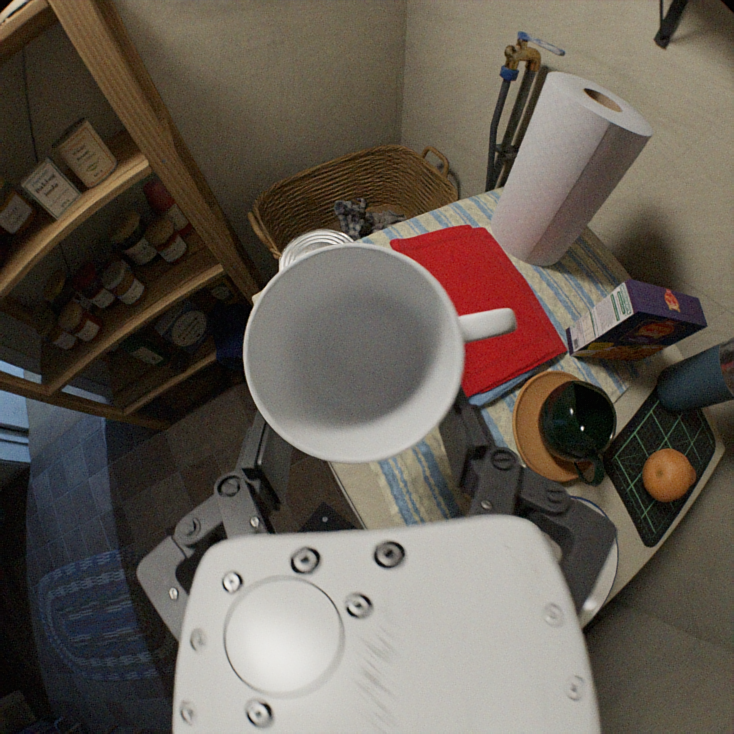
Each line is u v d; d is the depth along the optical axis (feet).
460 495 0.976
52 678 2.292
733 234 0.705
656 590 1.966
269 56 1.493
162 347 3.189
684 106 0.584
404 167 2.626
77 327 1.790
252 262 3.356
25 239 1.087
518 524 0.224
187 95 1.466
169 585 0.229
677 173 0.831
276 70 1.630
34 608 2.810
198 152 1.955
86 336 1.888
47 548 3.254
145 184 1.743
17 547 3.187
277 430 0.363
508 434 1.029
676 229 1.003
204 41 1.156
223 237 1.857
